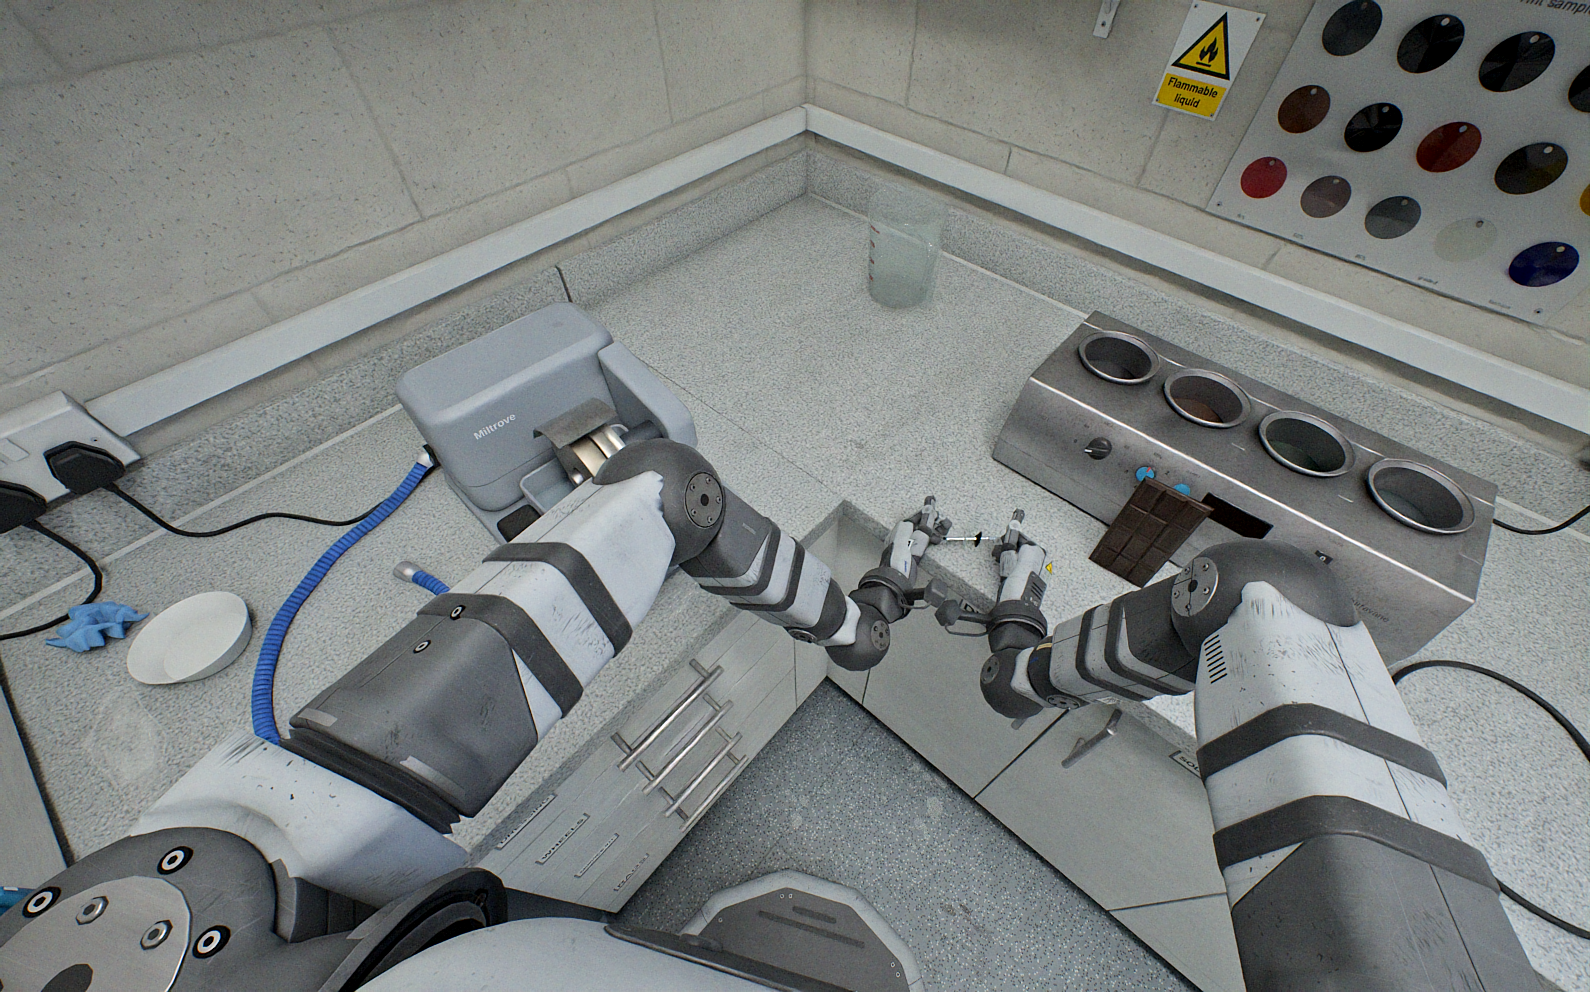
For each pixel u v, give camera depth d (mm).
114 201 615
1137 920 1131
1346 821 238
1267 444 719
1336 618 323
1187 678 421
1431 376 853
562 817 760
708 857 1345
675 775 1009
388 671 271
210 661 674
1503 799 624
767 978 202
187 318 704
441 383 676
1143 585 758
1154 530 690
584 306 1089
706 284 1151
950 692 1069
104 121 583
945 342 1062
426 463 822
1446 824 249
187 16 588
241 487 822
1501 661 718
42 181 574
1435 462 723
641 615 360
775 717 1317
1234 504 704
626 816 934
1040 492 859
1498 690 696
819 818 1399
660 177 1060
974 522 823
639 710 766
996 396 980
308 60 668
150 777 603
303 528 789
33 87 543
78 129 574
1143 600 434
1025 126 1007
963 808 1420
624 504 358
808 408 951
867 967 1040
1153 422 753
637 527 360
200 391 729
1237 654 320
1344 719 272
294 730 248
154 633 674
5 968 181
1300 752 265
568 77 882
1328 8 705
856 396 971
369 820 223
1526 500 851
